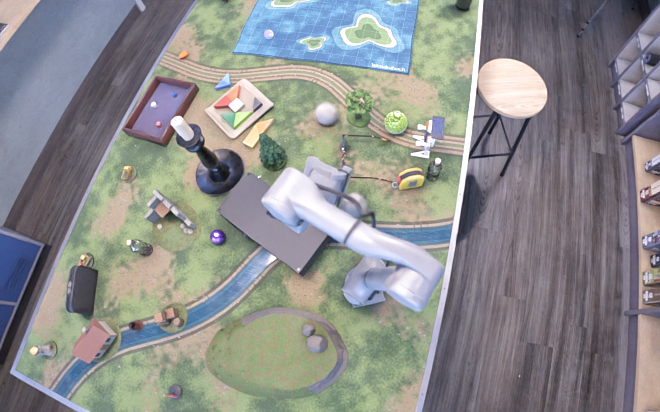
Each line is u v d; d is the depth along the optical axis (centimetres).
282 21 131.7
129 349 91.4
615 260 174.5
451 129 109.2
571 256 177.8
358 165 106.9
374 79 118.2
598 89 215.5
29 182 213.8
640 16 239.4
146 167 112.5
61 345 92.6
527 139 205.2
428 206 100.7
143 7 275.9
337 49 124.0
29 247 181.8
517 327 167.6
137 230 104.5
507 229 186.4
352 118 112.6
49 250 200.4
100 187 111.2
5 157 193.2
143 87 125.5
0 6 161.6
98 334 86.6
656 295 144.9
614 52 226.7
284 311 91.2
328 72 120.7
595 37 232.8
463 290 176.8
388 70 118.7
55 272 101.3
